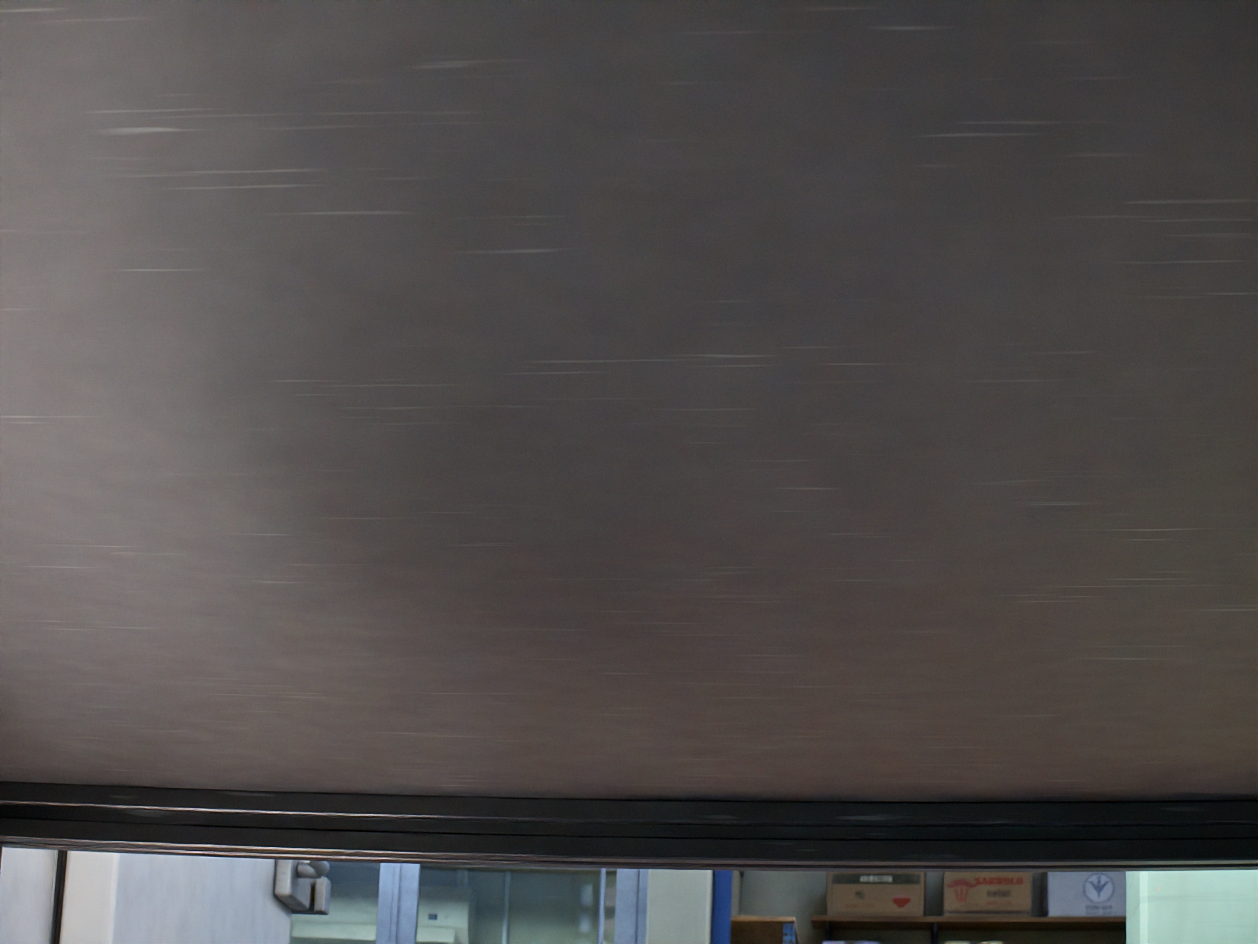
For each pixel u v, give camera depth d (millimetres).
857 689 1652
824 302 1069
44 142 959
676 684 1657
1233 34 844
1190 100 889
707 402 1182
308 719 1794
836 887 10770
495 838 1994
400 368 1158
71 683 1735
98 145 959
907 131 922
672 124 925
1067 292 1049
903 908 10697
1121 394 1152
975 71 878
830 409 1184
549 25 861
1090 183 954
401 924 9205
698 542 1377
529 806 2000
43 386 1201
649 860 1979
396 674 1665
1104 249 1008
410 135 942
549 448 1248
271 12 860
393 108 922
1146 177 947
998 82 884
